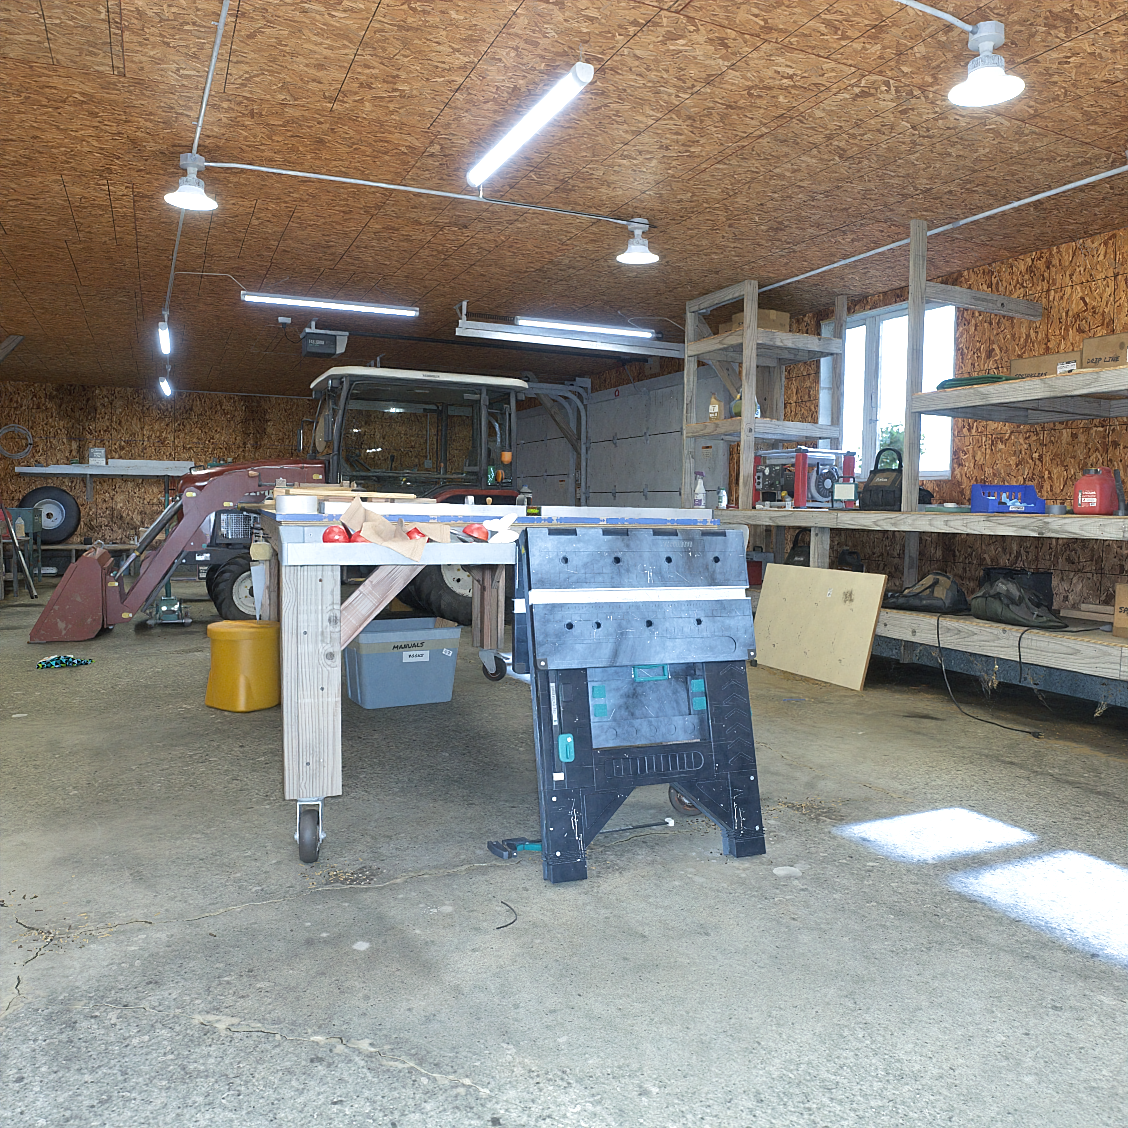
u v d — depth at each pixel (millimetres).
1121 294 4629
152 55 3008
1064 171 3887
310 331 7553
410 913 2127
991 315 5395
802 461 5648
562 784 2328
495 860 2464
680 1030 1656
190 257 5597
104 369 10396
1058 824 2786
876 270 5655
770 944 1998
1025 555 5216
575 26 2823
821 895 2261
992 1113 1410
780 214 4629
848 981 1836
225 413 12545
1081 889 2290
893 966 1898
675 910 2169
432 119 3547
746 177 4120
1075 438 4903
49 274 5997
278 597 4553
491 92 3303
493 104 3405
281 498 2472
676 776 2442
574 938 2018
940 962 1914
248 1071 1499
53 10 2702
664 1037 1633
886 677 5315
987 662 5336
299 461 7059
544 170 4088
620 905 2193
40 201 4506
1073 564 4931
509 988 1798
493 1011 1712
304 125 3609
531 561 2376
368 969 1859
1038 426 5117
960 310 5609
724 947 1983
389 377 6969
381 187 4336
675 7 2698
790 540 7204
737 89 3237
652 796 3044
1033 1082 1489
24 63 3040
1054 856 2519
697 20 2770
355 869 2380
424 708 4311
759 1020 1691
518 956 1930
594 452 10288
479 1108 1423
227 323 7687
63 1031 1588
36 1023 1608
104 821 2676
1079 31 2723
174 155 3919
